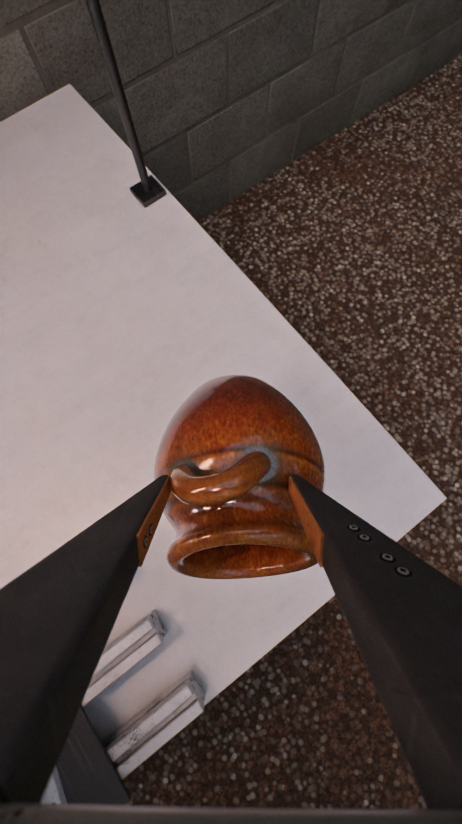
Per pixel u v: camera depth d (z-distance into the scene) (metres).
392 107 1.655
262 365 0.585
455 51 1.673
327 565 0.107
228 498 0.144
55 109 0.769
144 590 0.502
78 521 0.532
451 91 1.666
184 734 1.037
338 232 1.480
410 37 1.412
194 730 1.039
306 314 1.385
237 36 0.989
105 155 0.725
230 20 0.943
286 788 0.991
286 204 1.531
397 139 1.601
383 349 1.331
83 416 0.576
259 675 1.069
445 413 1.255
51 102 0.775
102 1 0.750
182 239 0.659
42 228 0.682
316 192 1.541
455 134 1.594
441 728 0.051
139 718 0.447
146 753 0.417
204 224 1.522
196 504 0.147
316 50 1.189
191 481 0.148
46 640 0.068
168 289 0.632
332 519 0.121
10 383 0.598
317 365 0.580
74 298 0.636
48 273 0.653
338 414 0.557
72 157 0.728
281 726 1.031
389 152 1.582
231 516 0.166
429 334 1.338
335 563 0.099
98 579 0.088
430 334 1.338
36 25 0.717
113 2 0.763
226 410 0.189
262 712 1.043
